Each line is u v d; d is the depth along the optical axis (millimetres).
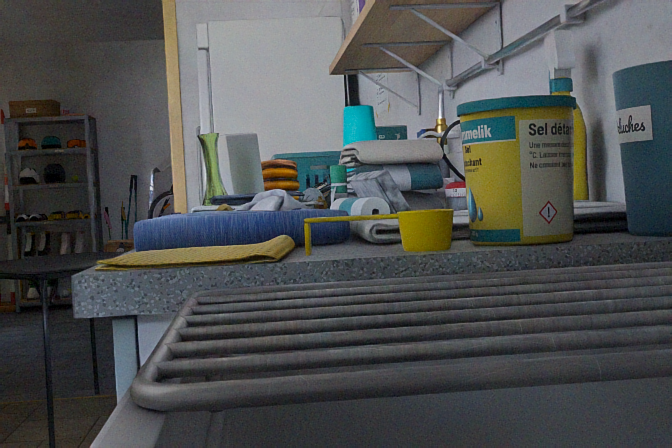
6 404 4231
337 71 2434
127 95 8405
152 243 850
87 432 3632
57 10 6937
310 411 640
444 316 437
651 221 758
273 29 3617
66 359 5397
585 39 1226
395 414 646
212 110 3636
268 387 296
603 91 1174
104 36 8109
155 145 8445
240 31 3605
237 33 3604
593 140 1217
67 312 7803
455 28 1867
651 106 744
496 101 724
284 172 2354
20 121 7915
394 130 2161
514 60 1556
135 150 8428
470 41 1854
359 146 1570
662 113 738
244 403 295
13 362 5386
